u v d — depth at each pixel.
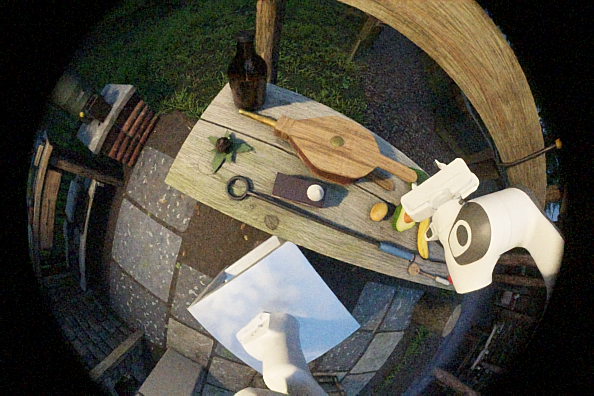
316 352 0.437
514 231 0.069
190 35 1.033
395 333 1.069
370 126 1.207
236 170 0.372
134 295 0.727
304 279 0.463
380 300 1.071
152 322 0.727
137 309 0.710
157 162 0.891
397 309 1.093
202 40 1.052
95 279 0.607
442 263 0.469
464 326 1.373
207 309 0.398
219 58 1.049
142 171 0.859
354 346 0.991
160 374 0.398
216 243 0.924
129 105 0.552
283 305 0.443
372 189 0.430
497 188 2.060
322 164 0.344
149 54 0.911
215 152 0.367
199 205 0.928
